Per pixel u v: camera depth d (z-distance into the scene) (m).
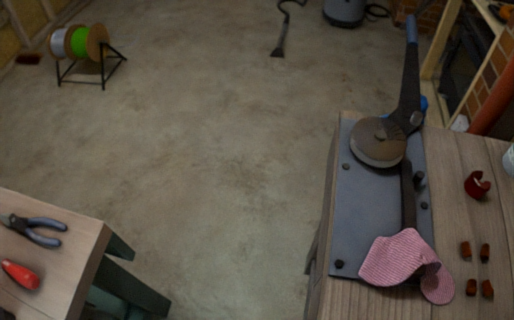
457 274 0.445
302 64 2.042
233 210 1.413
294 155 1.591
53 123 1.788
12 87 2.067
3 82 2.125
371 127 0.588
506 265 0.441
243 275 1.231
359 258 0.469
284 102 1.823
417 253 0.418
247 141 1.653
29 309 0.416
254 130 1.698
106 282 0.677
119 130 1.727
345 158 0.587
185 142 1.659
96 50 1.813
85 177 1.533
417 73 0.727
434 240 0.486
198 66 2.056
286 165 1.555
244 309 1.145
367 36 2.266
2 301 0.418
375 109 1.781
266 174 1.526
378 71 1.999
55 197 1.459
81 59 1.890
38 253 0.481
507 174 0.558
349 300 0.436
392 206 0.522
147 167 1.566
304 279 1.213
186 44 2.229
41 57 2.223
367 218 0.510
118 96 1.907
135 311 0.948
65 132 1.735
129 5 2.728
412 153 0.590
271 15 2.460
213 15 2.488
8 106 1.927
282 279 1.216
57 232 0.508
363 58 2.087
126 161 1.592
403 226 0.461
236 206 1.425
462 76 1.594
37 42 2.449
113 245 0.564
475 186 0.509
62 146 1.668
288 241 1.317
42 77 2.106
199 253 1.291
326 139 1.649
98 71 2.089
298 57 2.091
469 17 1.307
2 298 0.421
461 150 0.601
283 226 1.360
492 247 0.466
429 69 1.737
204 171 1.544
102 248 0.525
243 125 1.721
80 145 1.668
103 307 0.933
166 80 1.980
